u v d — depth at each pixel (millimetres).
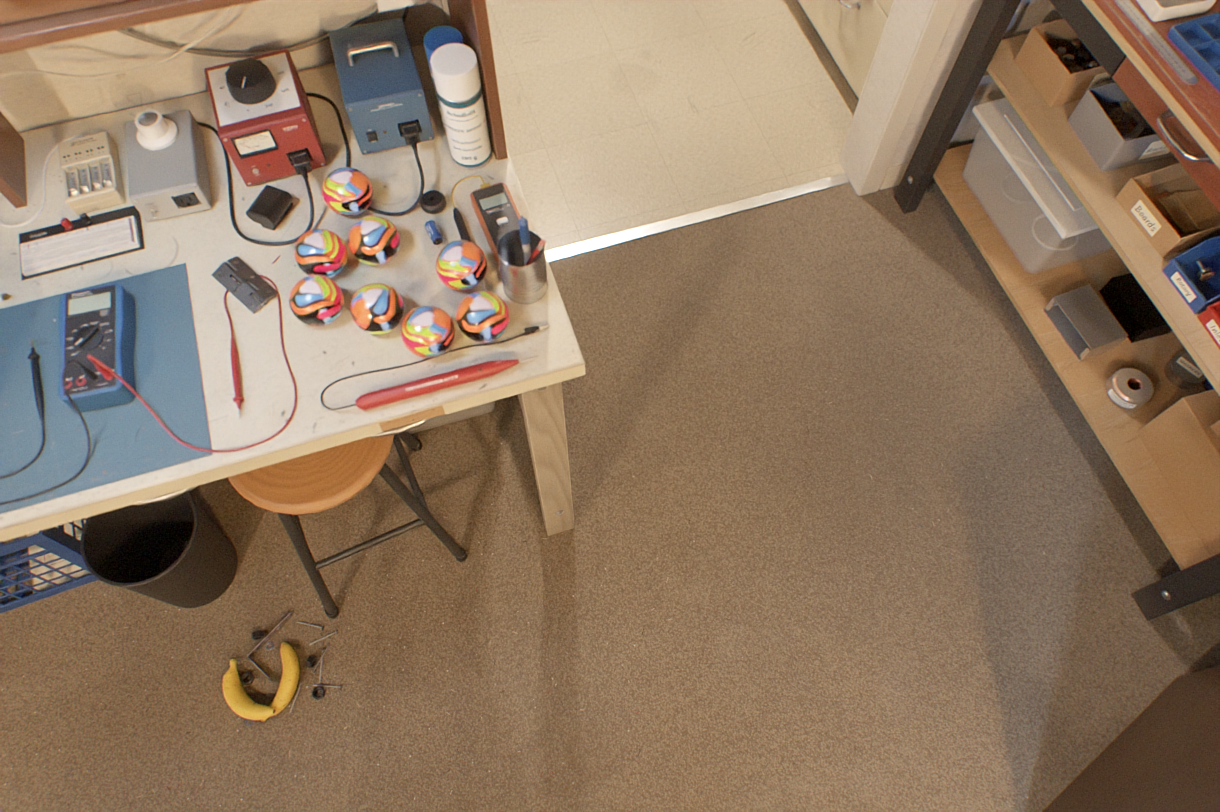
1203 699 1605
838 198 2384
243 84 1265
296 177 1375
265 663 1821
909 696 1806
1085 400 1947
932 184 2410
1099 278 2094
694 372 2139
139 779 1720
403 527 1717
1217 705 1531
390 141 1379
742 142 2470
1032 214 2178
